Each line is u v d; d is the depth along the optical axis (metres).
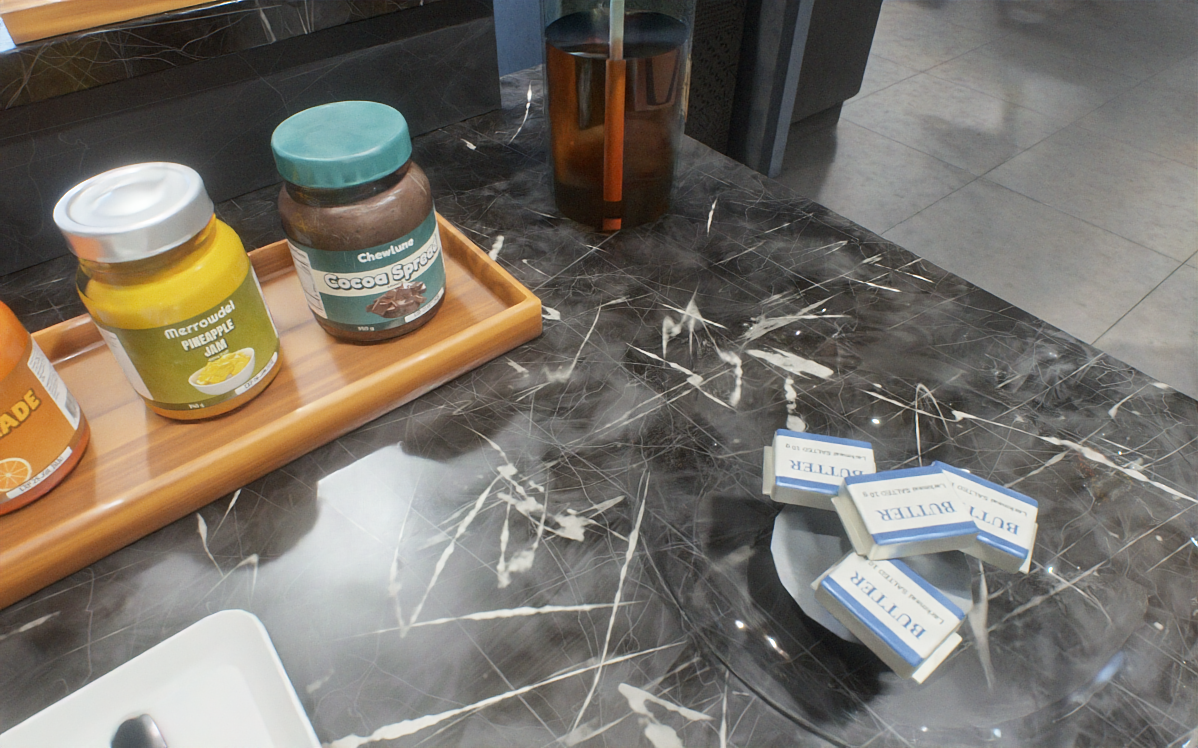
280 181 0.541
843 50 2.347
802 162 2.385
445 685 0.269
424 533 0.317
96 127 0.449
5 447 0.297
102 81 0.425
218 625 0.273
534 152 0.568
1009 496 0.266
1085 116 2.600
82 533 0.296
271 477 0.341
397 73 0.552
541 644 0.280
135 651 0.280
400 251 0.362
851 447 0.284
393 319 0.384
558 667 0.273
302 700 0.265
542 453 0.348
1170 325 1.769
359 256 0.353
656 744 0.252
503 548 0.311
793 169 2.353
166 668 0.265
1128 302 1.836
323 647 0.280
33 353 0.308
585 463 0.344
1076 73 2.878
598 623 0.285
